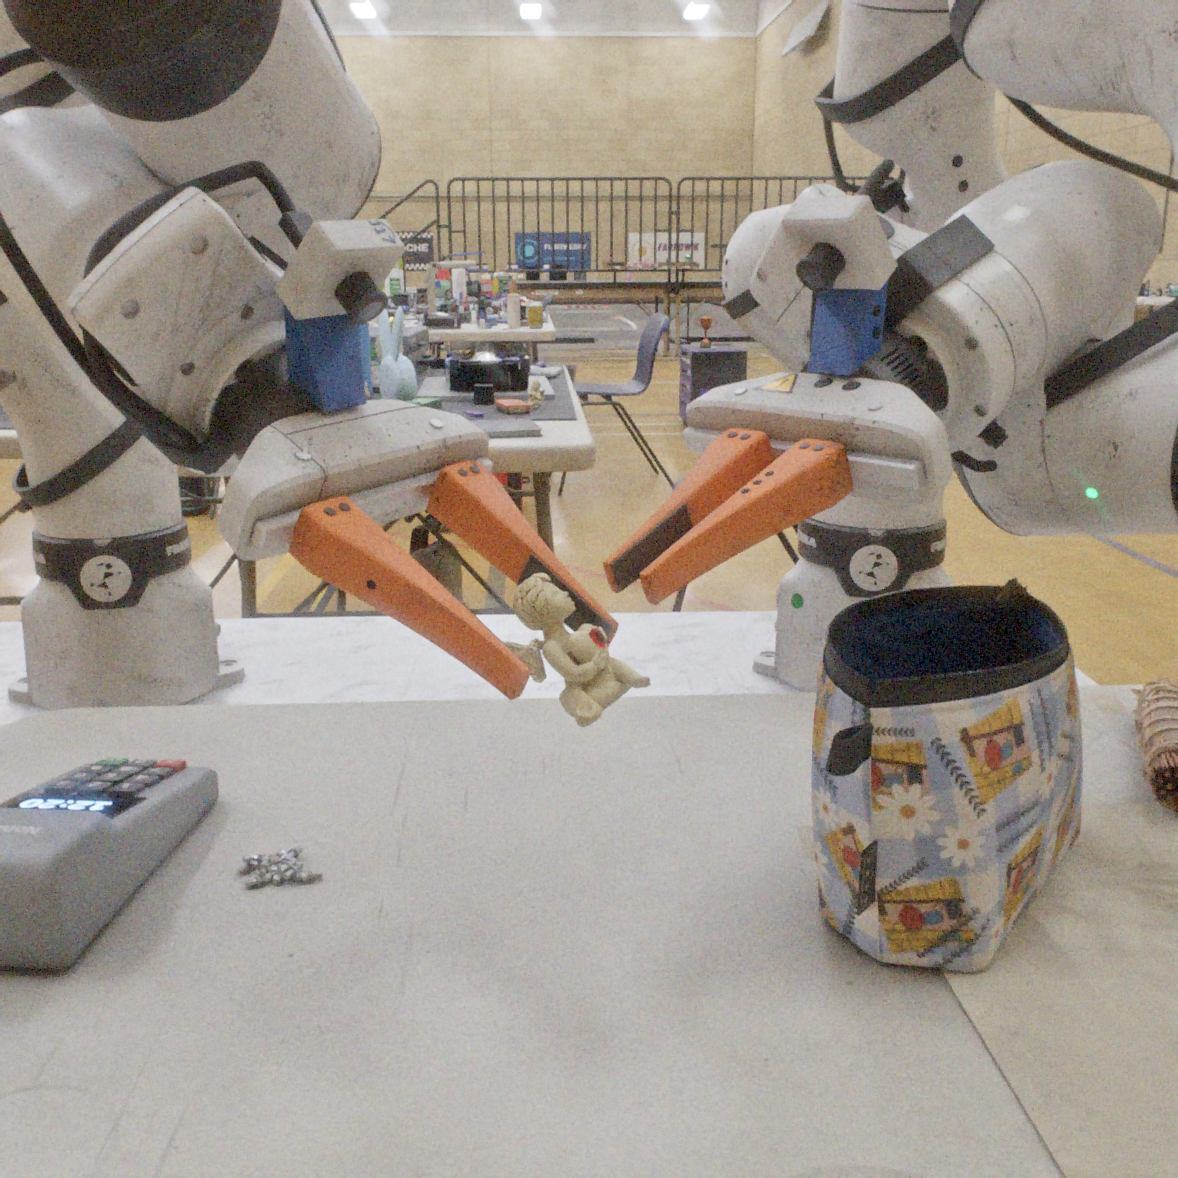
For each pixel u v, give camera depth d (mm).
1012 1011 458
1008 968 486
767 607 3561
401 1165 384
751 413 492
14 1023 456
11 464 6159
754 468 482
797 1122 402
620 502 5112
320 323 438
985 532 4518
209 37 413
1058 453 547
